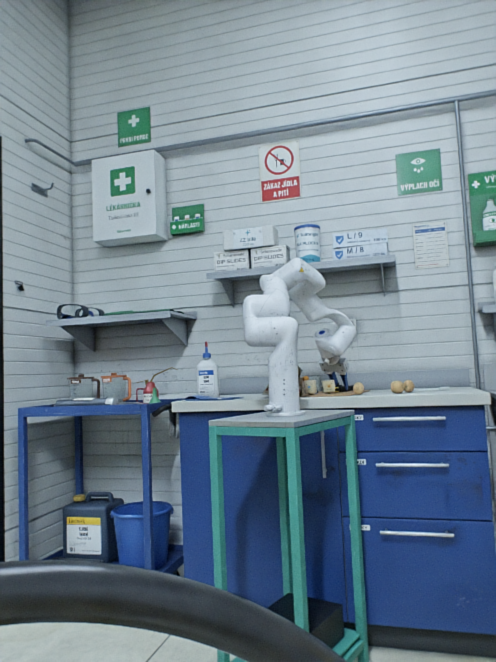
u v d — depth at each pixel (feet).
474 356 7.725
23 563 0.532
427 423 6.175
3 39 8.448
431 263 8.107
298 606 4.693
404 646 6.273
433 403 6.079
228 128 9.176
